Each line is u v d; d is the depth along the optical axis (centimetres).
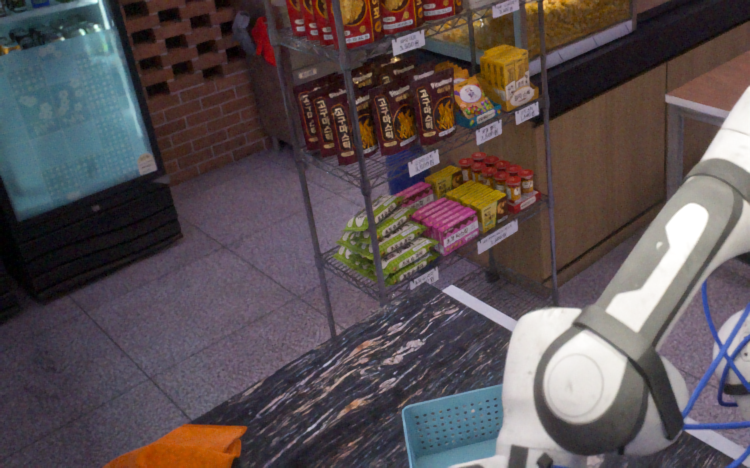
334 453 129.5
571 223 315.6
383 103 227.3
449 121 240.2
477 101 252.4
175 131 412.9
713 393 263.8
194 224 383.5
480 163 286.8
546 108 267.6
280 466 127.7
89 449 256.6
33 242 318.9
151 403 274.1
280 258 352.3
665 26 326.4
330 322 266.5
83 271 338.6
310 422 136.0
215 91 423.6
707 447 126.4
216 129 429.4
